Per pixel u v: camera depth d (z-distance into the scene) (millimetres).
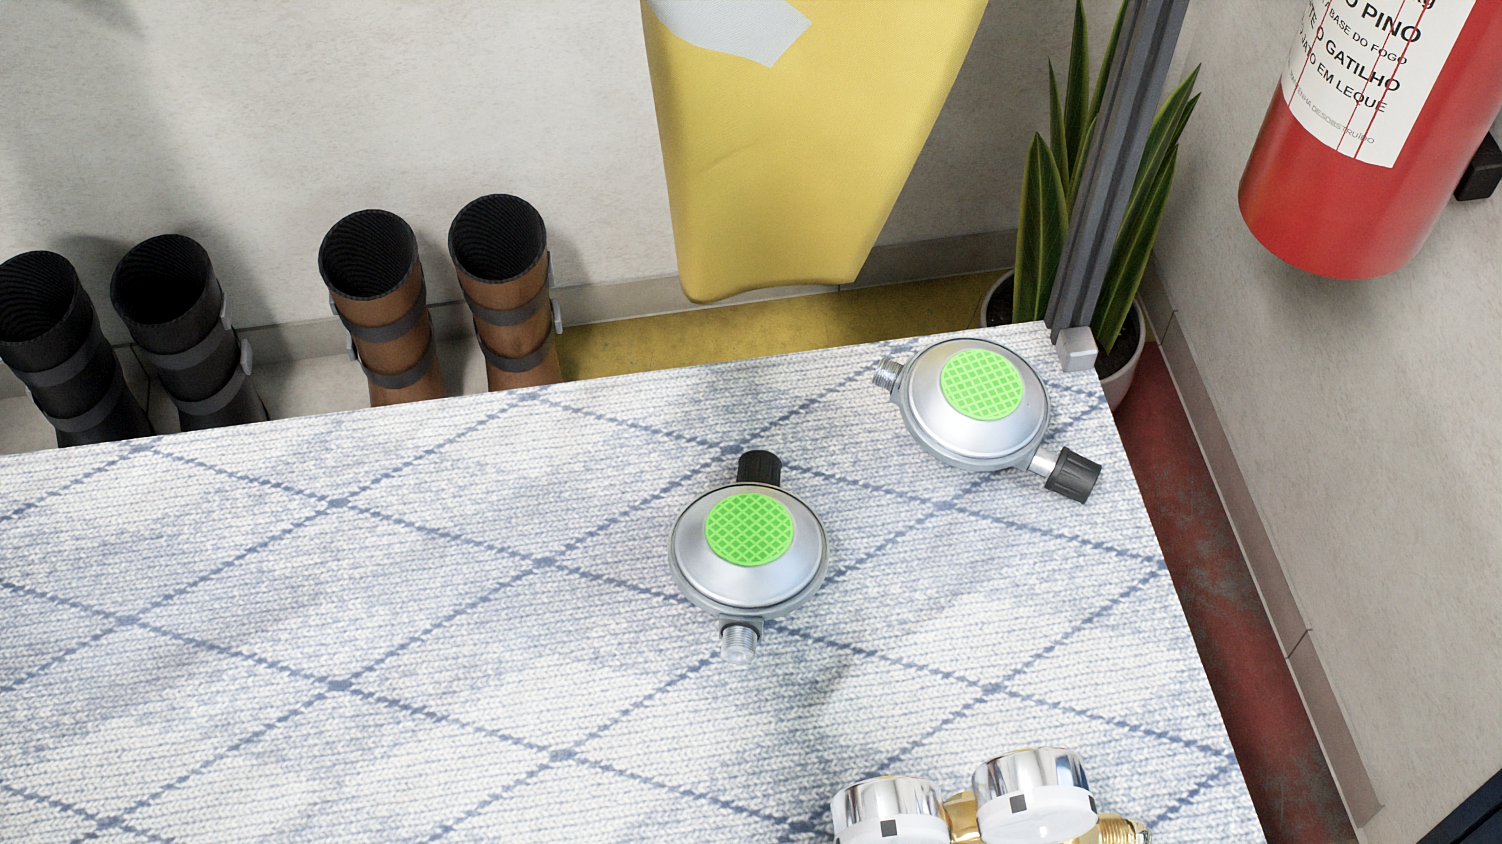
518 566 782
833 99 912
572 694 741
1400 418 1377
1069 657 752
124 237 1692
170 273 1661
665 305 1946
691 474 814
